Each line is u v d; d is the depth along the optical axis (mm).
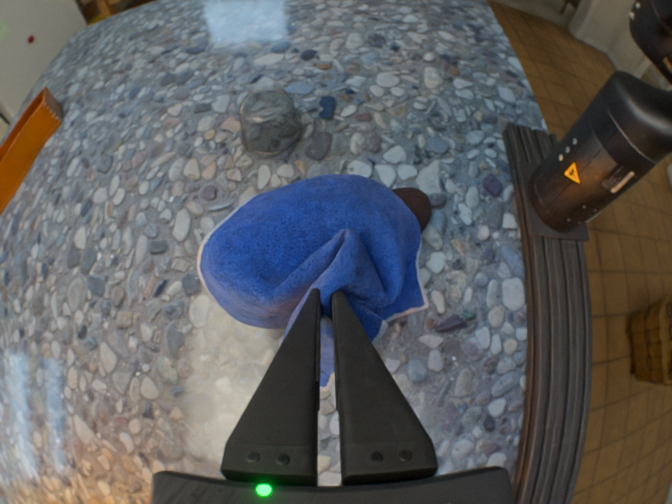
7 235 371
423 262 358
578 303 308
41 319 324
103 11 852
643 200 1225
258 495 75
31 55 551
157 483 73
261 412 112
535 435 260
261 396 120
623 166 198
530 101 456
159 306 339
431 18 534
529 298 333
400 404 117
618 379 919
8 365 291
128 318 332
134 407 296
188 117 434
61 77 524
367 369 136
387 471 89
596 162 223
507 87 464
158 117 438
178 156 409
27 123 368
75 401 289
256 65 471
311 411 115
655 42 96
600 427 854
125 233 370
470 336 329
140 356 318
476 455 282
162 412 297
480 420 297
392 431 105
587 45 1769
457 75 467
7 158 350
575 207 281
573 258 327
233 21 530
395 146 411
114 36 562
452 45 500
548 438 257
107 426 283
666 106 133
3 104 507
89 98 474
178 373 313
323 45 488
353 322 167
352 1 552
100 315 332
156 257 359
